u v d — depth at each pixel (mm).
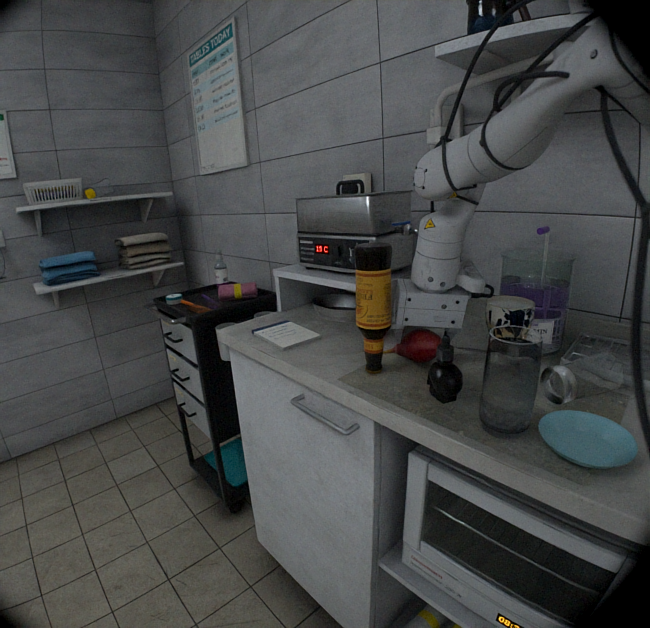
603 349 638
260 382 895
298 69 1161
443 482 583
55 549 1274
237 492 1447
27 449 1859
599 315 701
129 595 1107
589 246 687
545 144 358
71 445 1925
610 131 225
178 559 1246
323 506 815
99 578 1164
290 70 1189
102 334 2029
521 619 514
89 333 1982
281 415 856
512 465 415
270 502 1034
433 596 647
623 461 371
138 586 1140
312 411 699
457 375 533
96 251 1928
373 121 1004
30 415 1846
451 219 542
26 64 1523
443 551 630
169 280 2224
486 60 646
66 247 1827
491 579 563
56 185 1558
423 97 874
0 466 1748
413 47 853
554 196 715
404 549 700
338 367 699
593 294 702
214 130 1616
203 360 1211
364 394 600
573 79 262
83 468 1740
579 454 407
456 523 724
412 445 722
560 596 532
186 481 1637
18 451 1829
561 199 706
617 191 623
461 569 593
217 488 1474
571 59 264
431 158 496
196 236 2050
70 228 1822
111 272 1840
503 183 788
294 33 1131
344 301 1055
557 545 448
